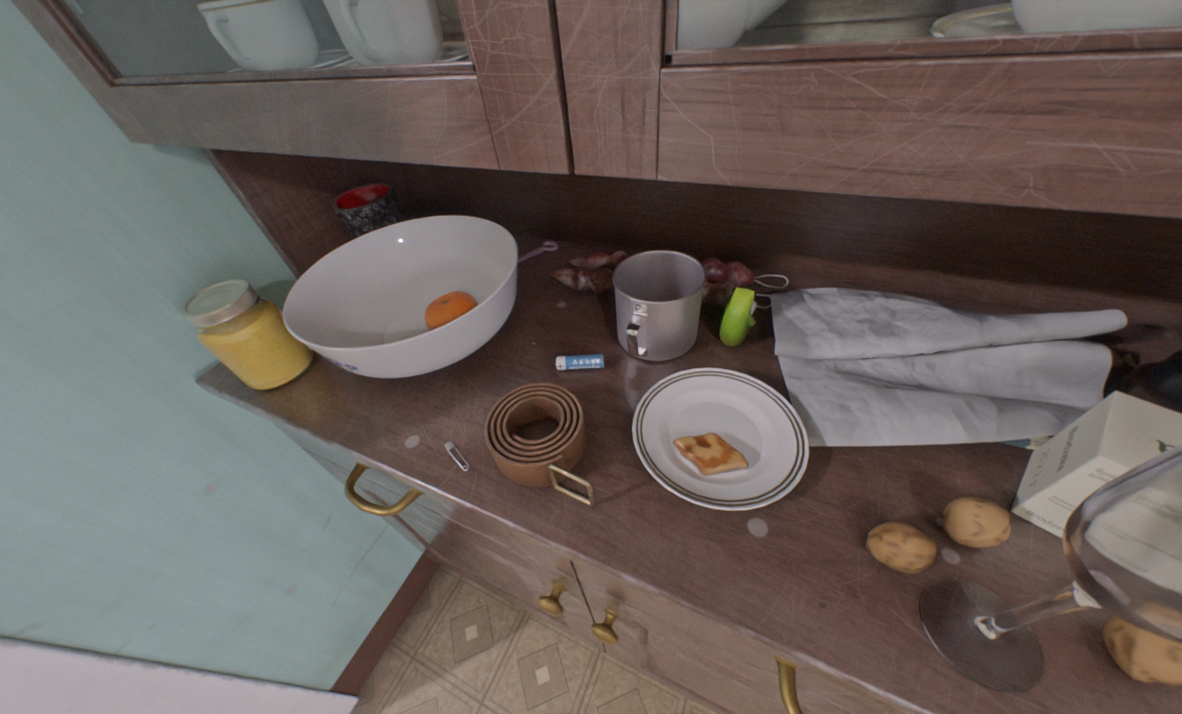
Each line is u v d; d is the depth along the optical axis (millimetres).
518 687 887
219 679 604
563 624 789
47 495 409
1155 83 115
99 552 455
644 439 338
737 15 231
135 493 471
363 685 920
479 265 532
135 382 448
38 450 396
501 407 352
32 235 362
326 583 755
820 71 144
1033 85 125
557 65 181
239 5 337
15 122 341
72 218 381
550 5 166
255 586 631
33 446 393
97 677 472
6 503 386
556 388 363
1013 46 124
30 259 365
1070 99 124
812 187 170
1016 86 127
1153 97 117
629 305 377
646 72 166
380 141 253
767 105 157
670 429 353
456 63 202
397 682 917
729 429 347
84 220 387
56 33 315
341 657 837
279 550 653
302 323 419
